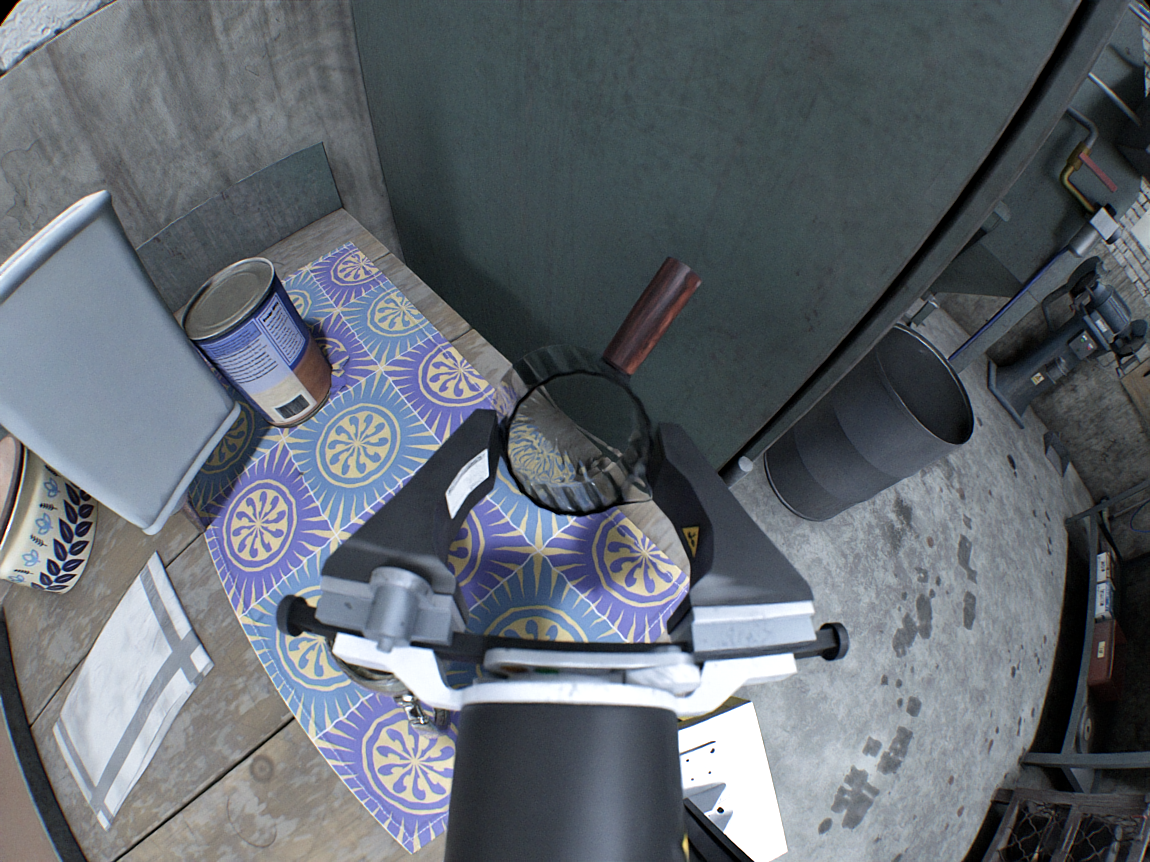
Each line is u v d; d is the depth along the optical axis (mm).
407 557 103
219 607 198
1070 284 1073
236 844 120
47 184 105
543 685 71
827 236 135
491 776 59
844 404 883
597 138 183
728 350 221
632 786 58
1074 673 911
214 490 234
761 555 114
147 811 105
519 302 367
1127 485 1199
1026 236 500
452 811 60
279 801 147
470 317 483
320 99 294
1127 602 864
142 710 142
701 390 261
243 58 193
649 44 123
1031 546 1250
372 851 145
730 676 93
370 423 276
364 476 257
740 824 430
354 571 97
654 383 295
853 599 1086
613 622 233
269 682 184
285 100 264
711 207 168
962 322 1980
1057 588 1146
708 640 96
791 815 758
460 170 290
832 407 929
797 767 833
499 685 73
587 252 255
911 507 1272
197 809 123
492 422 148
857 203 116
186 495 188
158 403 146
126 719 133
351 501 248
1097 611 853
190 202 261
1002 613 1078
